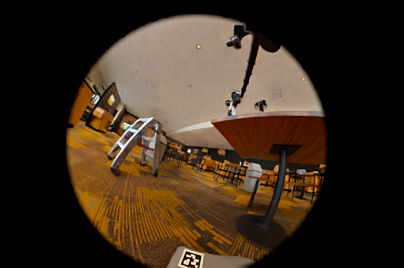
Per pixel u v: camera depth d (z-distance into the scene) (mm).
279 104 1321
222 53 866
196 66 1438
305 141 144
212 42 635
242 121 341
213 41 604
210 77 1728
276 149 400
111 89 1154
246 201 828
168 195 615
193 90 2467
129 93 2945
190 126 5784
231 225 322
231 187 1760
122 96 3221
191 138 7604
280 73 543
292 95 727
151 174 971
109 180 294
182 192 807
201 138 6629
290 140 235
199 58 1158
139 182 579
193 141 8494
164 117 5566
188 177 1746
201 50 906
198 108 3515
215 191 1185
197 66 1433
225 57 950
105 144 850
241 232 222
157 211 333
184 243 153
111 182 295
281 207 424
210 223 348
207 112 3611
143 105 4293
